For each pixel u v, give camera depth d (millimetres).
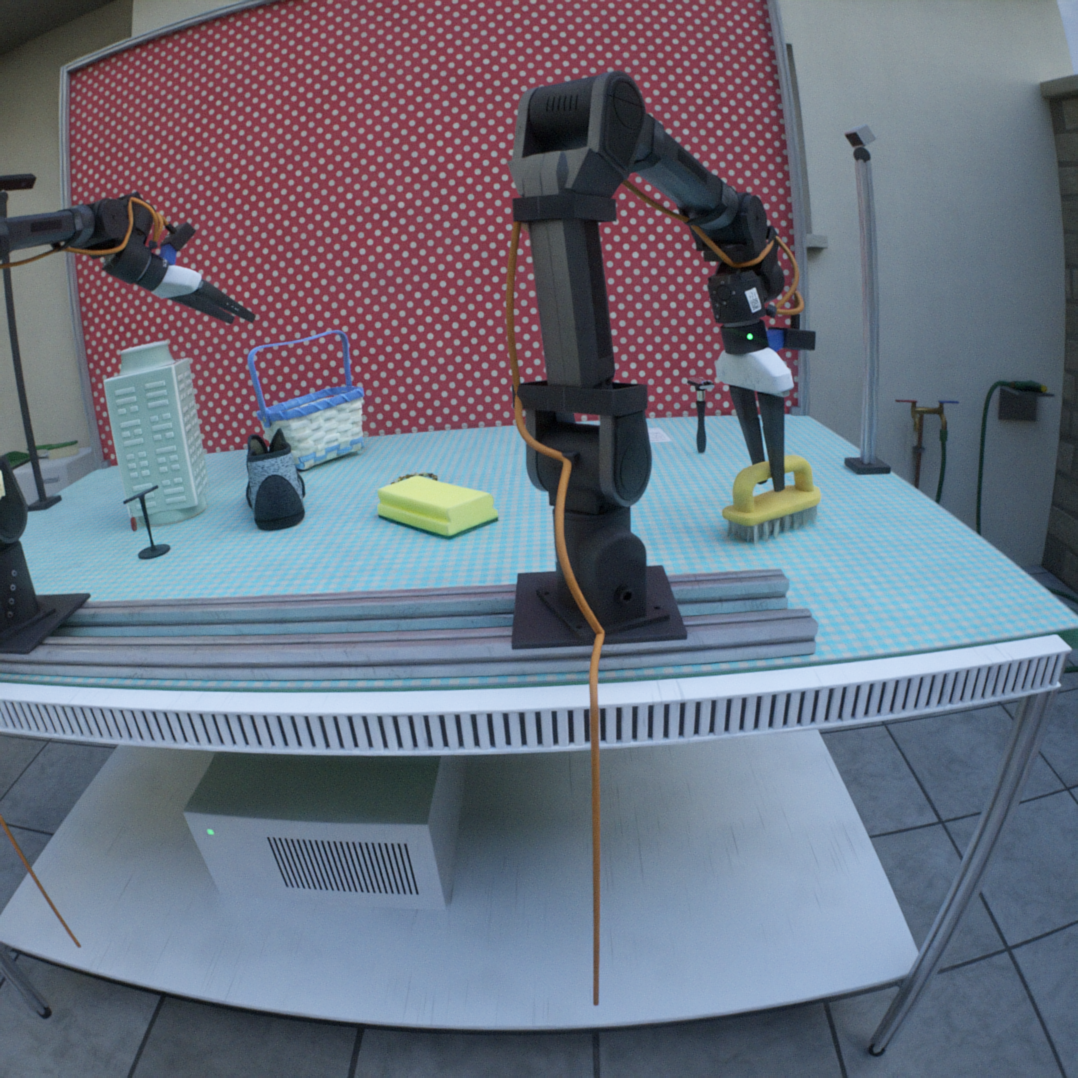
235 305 981
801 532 838
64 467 2589
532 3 1146
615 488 552
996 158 1913
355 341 1428
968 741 1602
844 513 886
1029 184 1930
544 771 1400
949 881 1199
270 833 1031
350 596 697
